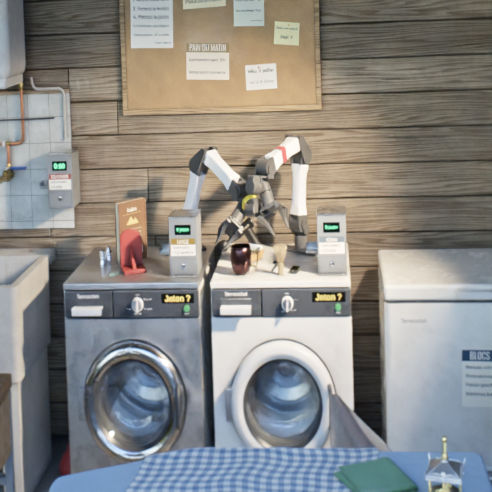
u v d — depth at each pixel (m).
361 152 4.596
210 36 4.625
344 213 4.082
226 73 4.627
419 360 3.989
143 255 4.465
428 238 4.586
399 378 4.002
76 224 4.759
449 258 4.318
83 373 4.157
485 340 3.957
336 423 3.222
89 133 4.727
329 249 4.092
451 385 3.982
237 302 4.065
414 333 3.985
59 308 4.793
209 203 4.685
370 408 4.661
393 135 4.576
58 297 4.791
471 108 4.530
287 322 4.052
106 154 4.725
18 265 4.650
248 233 4.496
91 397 4.112
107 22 4.685
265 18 4.593
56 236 4.774
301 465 2.479
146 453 4.103
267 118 4.632
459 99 4.534
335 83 4.589
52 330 4.803
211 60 4.630
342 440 3.144
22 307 4.242
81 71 4.713
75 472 4.186
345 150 4.604
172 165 4.694
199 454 2.558
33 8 4.719
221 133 4.661
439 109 4.546
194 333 4.096
